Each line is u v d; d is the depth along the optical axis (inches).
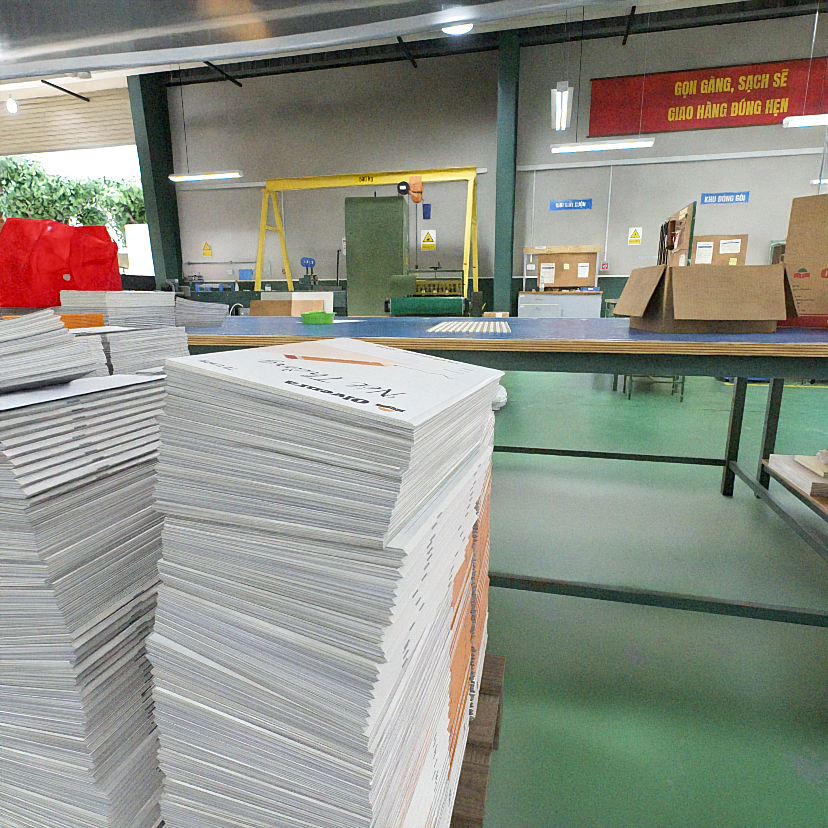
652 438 130.55
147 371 36.83
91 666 15.92
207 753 15.30
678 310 52.49
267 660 14.08
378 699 13.77
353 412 11.82
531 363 48.88
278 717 14.36
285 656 13.86
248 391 12.74
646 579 65.70
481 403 17.84
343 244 360.28
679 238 194.35
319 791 14.38
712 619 57.53
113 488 17.43
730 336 50.08
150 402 19.50
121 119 378.16
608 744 41.56
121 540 17.49
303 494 12.63
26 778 17.21
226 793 15.52
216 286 371.02
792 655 51.73
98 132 383.77
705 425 143.36
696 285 52.76
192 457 13.60
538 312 318.26
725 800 36.91
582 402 175.06
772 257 300.43
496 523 82.10
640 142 260.92
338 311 371.11
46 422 15.66
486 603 43.81
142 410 18.92
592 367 47.67
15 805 17.67
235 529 13.66
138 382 21.06
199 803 15.85
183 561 14.51
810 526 80.53
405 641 15.23
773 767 39.48
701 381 216.68
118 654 16.87
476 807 30.51
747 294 52.15
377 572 12.37
